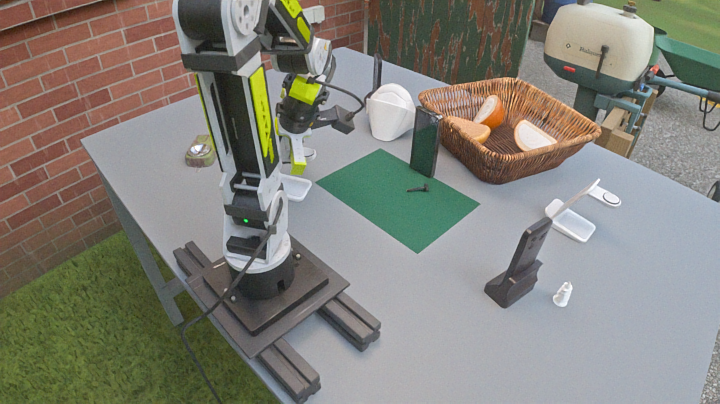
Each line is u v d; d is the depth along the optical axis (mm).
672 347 569
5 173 1447
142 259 1311
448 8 2116
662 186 911
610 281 680
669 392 510
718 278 678
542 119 1018
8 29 1238
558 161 927
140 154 972
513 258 591
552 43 1340
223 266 618
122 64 1654
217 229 769
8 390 1251
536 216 816
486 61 2067
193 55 371
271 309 559
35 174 1552
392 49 2611
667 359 553
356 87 1285
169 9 1699
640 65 1195
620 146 1186
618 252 737
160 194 849
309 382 503
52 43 1388
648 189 899
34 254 1682
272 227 507
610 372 544
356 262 713
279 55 583
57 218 1711
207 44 398
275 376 528
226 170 494
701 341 573
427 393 529
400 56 2579
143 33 1662
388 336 599
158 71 1801
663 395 508
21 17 1209
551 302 647
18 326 1484
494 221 802
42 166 1564
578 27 1252
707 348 562
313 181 893
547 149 806
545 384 535
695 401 495
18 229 1579
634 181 923
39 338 1462
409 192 869
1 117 1350
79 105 1585
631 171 957
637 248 745
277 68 600
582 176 932
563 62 1344
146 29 1663
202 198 841
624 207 844
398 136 1026
